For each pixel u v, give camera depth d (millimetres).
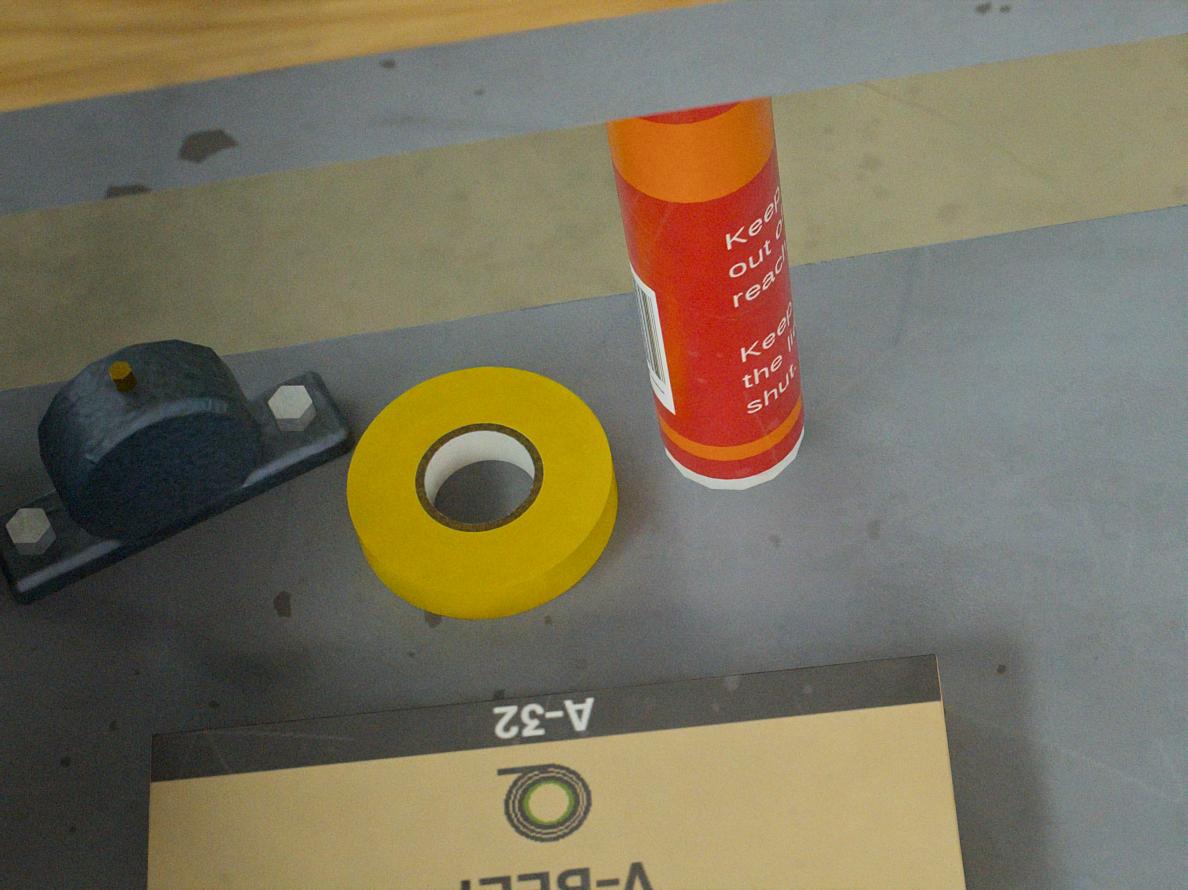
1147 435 1100
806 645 1054
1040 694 1043
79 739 1035
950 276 1138
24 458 1097
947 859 977
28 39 412
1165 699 1042
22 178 501
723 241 966
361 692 1045
